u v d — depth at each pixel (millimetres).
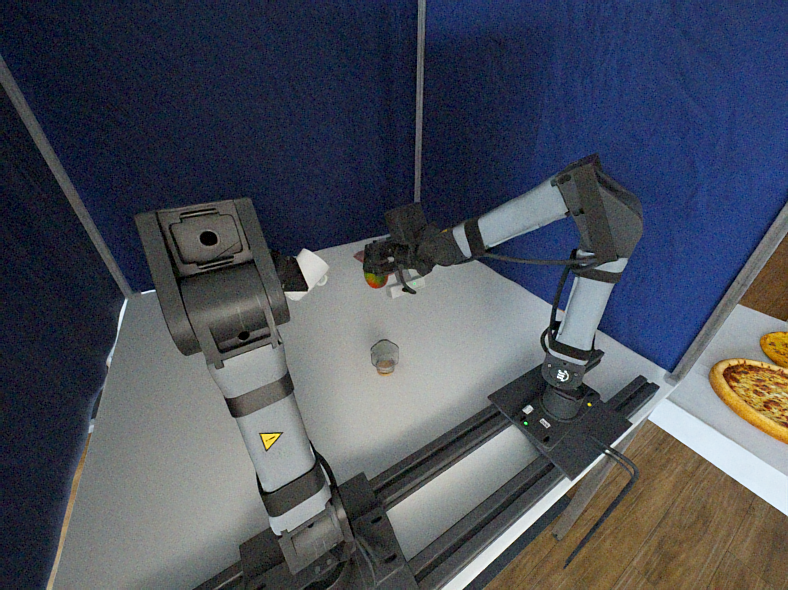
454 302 970
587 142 739
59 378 574
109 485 519
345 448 574
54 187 771
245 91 924
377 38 1040
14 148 659
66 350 615
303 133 1060
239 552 443
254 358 260
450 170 1193
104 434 597
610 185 419
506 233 462
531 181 900
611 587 1069
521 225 444
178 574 422
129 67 779
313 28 940
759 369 893
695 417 788
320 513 312
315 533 314
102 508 490
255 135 988
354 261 1207
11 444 430
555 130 800
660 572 1101
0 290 501
